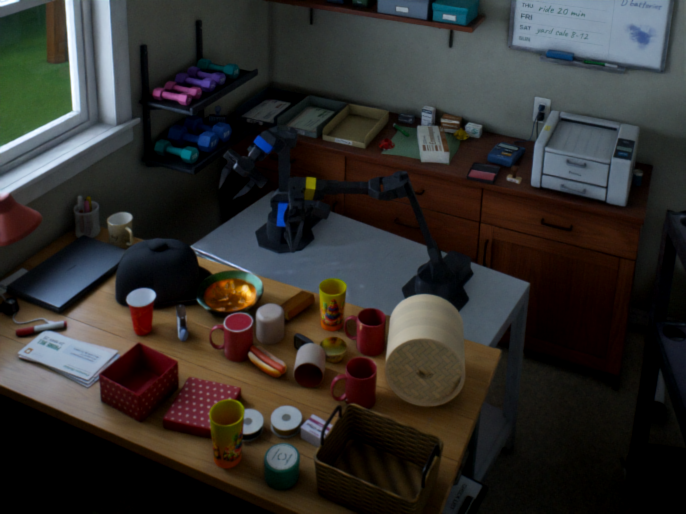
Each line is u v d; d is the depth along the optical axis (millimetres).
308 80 3878
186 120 3231
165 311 2341
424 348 1979
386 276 2656
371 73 3726
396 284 2616
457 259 2671
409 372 2000
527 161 3284
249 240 2837
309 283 2606
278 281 2611
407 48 3619
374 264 2720
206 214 3571
